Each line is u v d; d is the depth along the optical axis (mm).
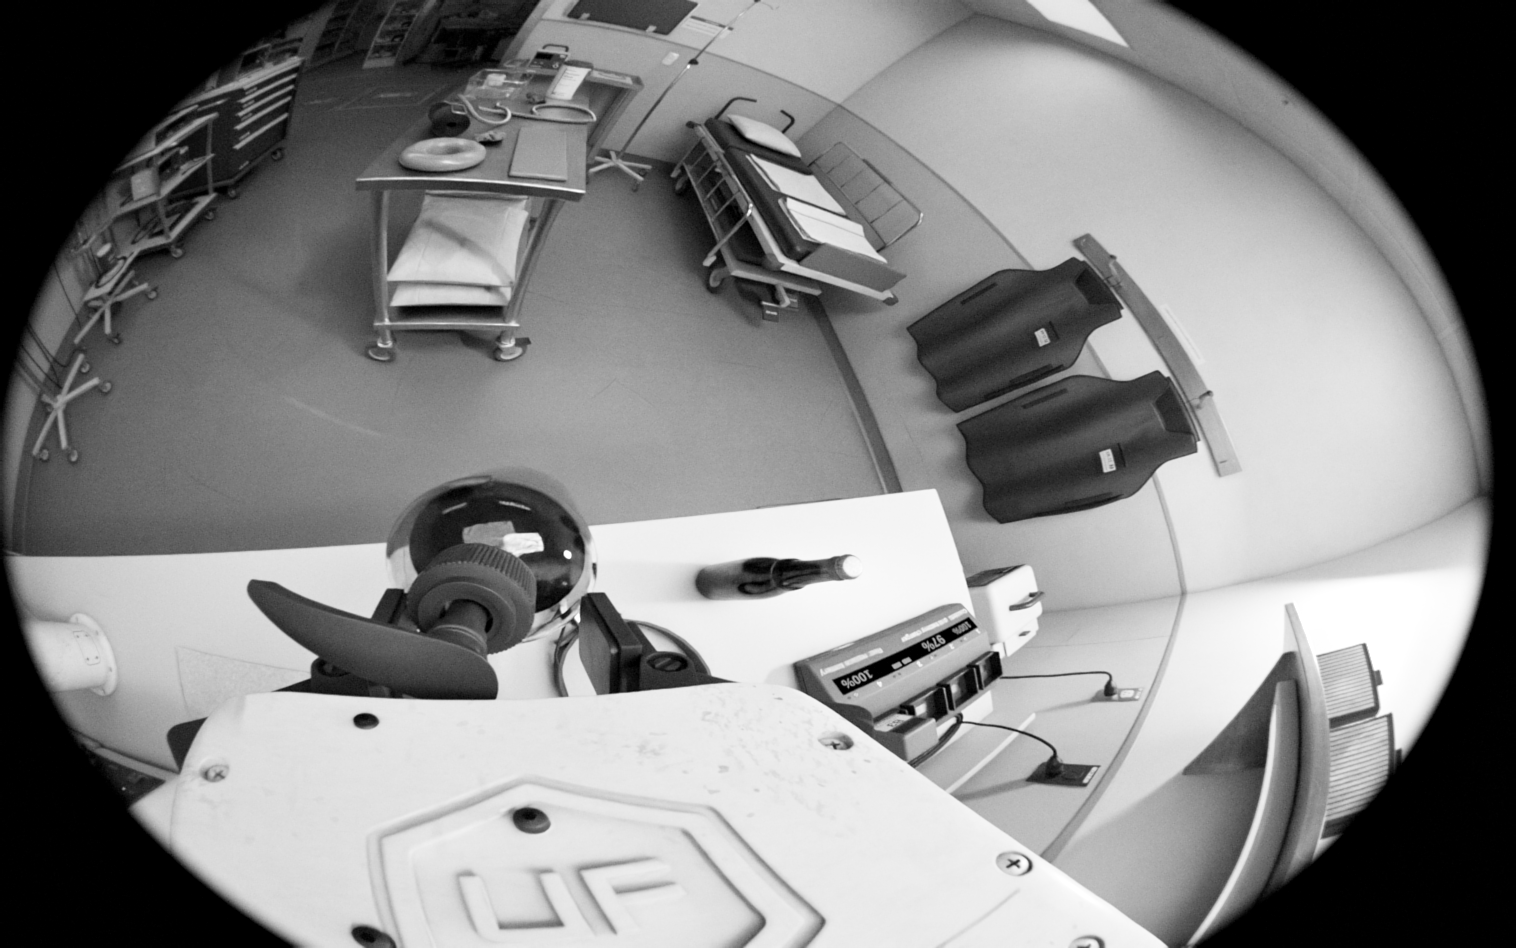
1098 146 883
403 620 87
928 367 1833
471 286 1036
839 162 1944
